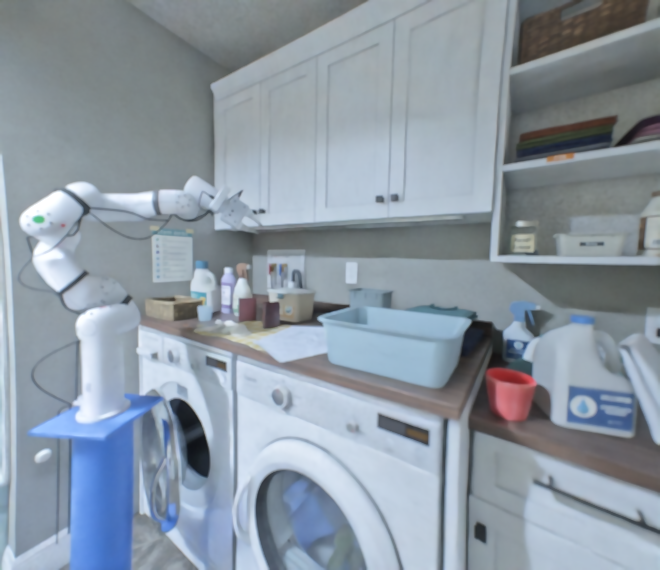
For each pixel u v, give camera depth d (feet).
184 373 4.050
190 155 5.364
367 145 3.861
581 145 2.771
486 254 4.074
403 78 3.530
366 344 2.512
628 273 3.318
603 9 2.687
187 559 4.233
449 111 3.285
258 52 5.414
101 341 2.742
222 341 3.419
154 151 4.854
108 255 4.400
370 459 2.477
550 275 3.690
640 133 2.619
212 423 3.733
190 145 5.354
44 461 3.987
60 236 2.714
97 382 2.763
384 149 3.705
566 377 2.267
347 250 5.320
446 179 3.335
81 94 4.079
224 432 3.600
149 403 3.081
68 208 2.664
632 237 3.262
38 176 3.770
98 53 4.220
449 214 3.374
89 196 2.746
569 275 3.589
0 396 4.019
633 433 2.197
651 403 2.036
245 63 5.726
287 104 4.590
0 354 3.941
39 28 3.759
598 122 2.708
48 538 4.098
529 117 3.710
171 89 5.036
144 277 4.827
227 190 3.206
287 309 4.499
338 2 4.356
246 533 3.136
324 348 3.222
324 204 4.254
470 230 4.173
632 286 3.307
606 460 1.955
